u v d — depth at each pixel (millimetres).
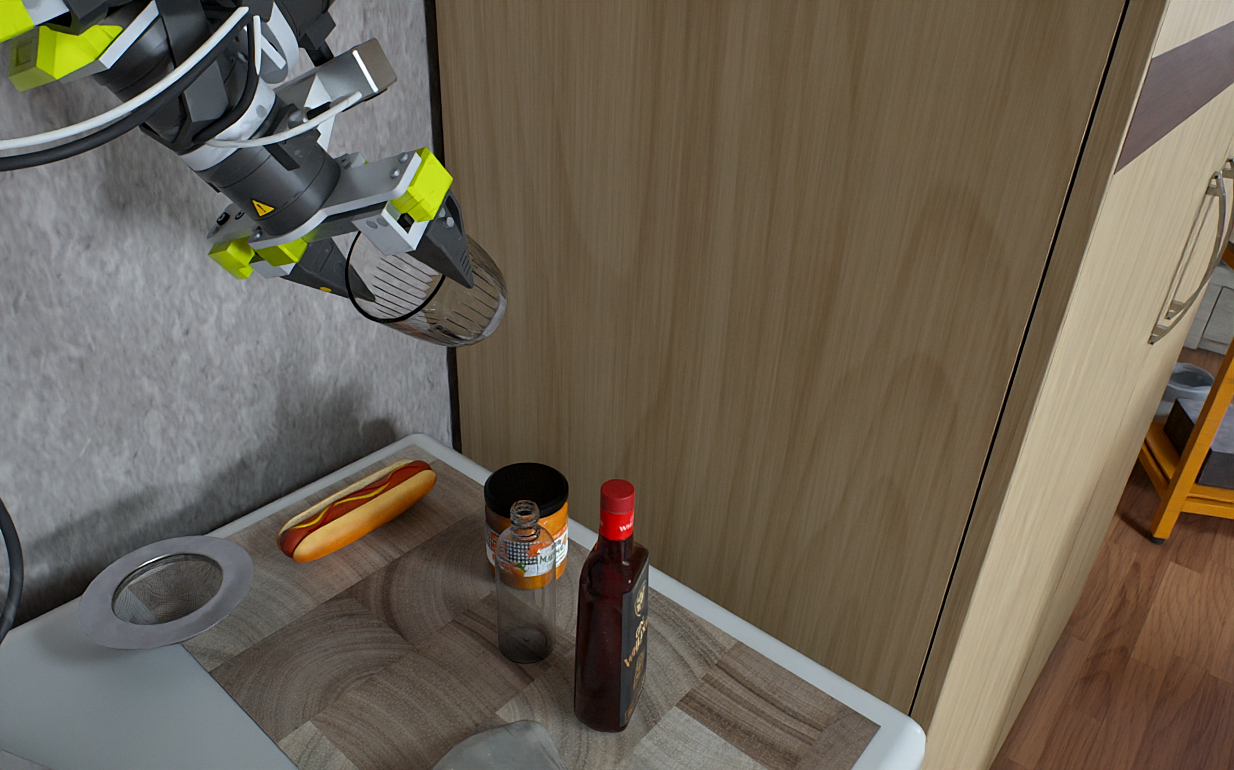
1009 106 492
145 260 669
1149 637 1865
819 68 557
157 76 388
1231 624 1909
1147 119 493
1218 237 905
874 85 538
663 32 624
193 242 693
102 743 541
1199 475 2102
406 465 761
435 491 780
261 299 757
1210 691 1740
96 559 722
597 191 721
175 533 771
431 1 786
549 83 713
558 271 786
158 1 379
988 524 596
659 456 786
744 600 780
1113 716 1677
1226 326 3036
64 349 645
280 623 634
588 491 873
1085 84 464
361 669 600
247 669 596
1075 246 497
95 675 587
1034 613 1080
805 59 561
